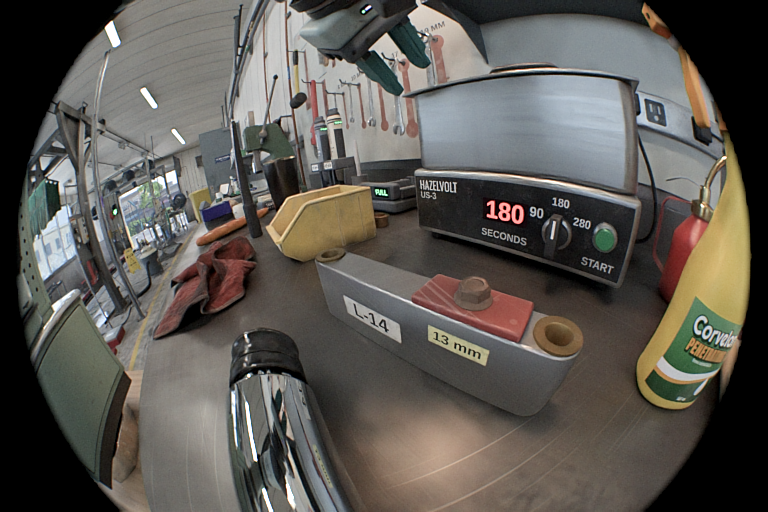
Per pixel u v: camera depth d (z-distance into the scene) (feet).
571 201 0.484
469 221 0.805
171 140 16.974
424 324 0.357
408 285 0.409
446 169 0.830
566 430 0.218
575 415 0.235
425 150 0.856
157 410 0.270
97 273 4.319
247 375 0.274
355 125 2.222
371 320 0.468
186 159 25.089
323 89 2.409
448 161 0.795
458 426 0.295
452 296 0.336
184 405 0.313
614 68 0.398
